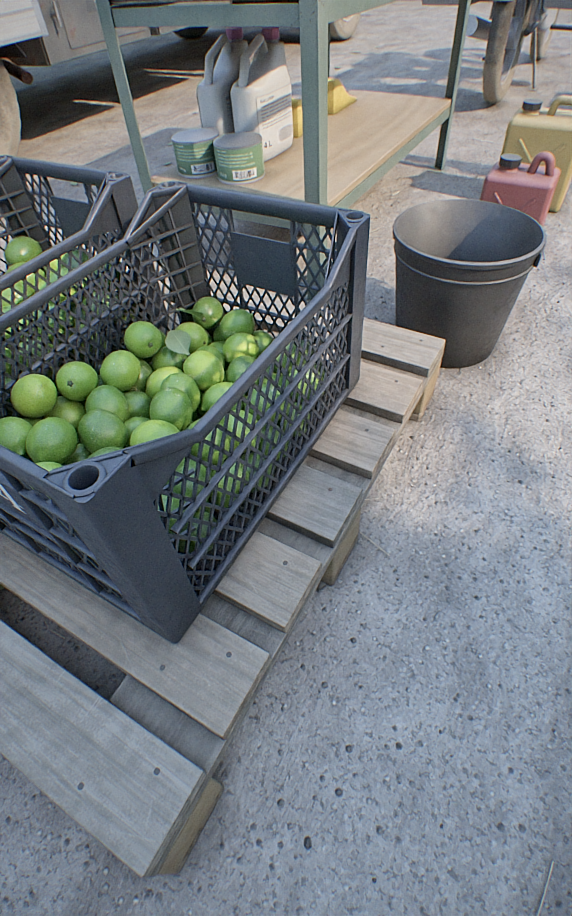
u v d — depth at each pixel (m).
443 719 0.619
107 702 0.524
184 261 0.827
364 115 1.641
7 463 0.377
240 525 0.629
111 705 0.522
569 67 3.079
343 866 0.524
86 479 0.375
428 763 0.587
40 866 0.533
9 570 0.641
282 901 0.506
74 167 0.850
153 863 0.434
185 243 0.818
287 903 0.504
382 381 0.860
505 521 0.815
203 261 0.846
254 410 0.549
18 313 0.617
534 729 0.605
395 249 1.005
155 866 0.443
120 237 0.912
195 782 0.470
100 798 0.463
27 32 1.849
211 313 0.853
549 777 0.569
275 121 1.325
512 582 0.741
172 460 0.436
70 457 0.585
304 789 0.576
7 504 0.527
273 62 1.259
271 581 0.613
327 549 0.665
